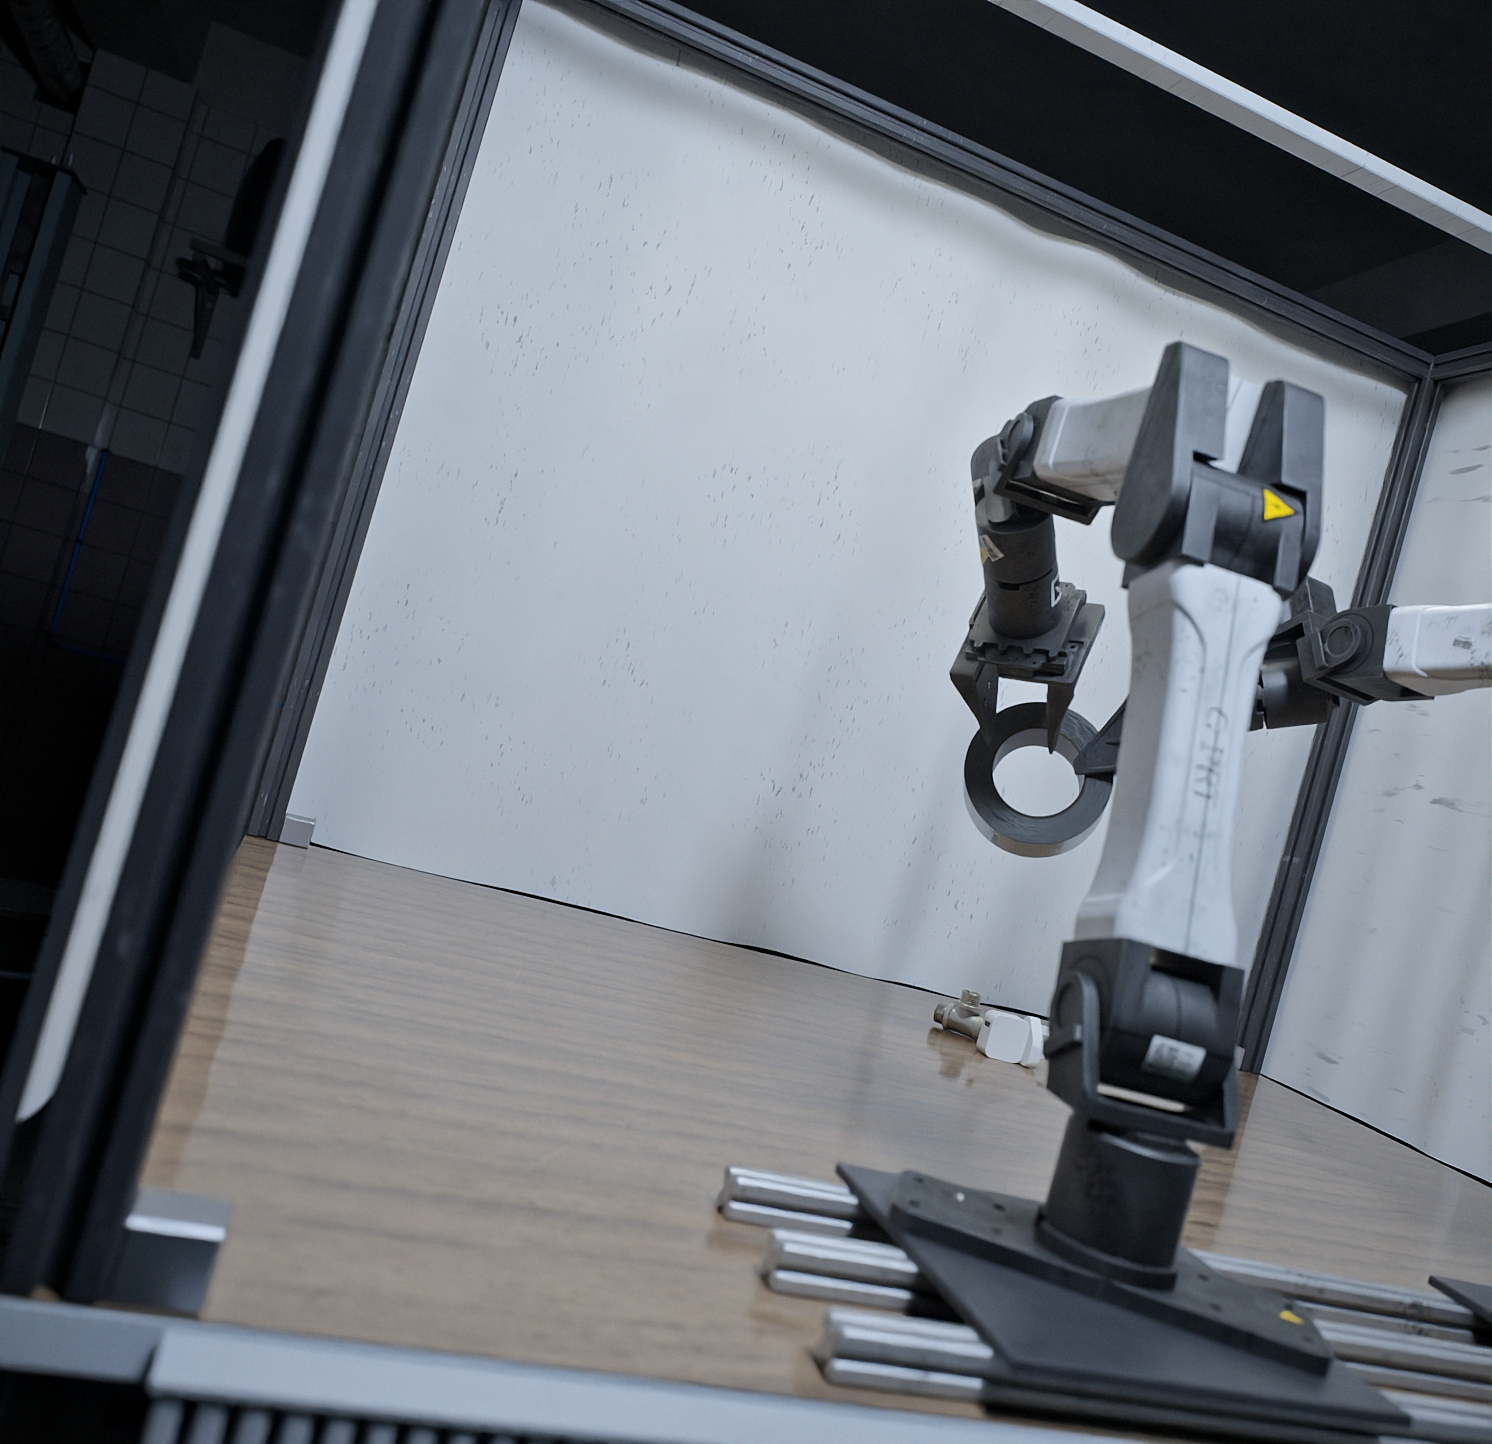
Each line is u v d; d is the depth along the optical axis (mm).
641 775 1482
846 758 1561
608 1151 686
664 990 1139
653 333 1439
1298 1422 568
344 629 1373
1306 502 700
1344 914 1657
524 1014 918
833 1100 928
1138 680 697
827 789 1557
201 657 406
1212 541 685
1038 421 923
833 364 1518
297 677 1314
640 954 1277
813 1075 985
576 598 1433
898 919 1570
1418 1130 1471
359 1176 564
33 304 4227
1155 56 1248
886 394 1530
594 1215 595
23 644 5518
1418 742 1618
